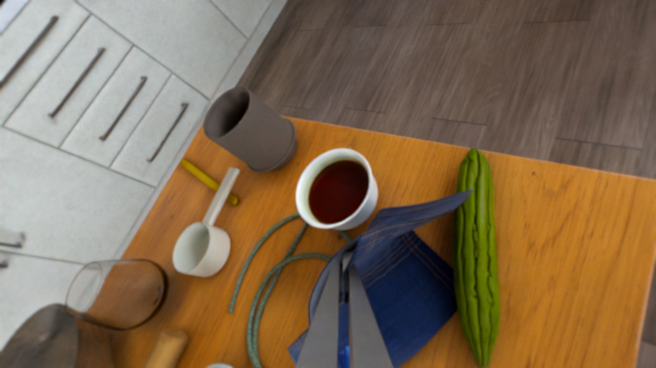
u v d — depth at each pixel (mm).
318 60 1561
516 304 269
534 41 1073
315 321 128
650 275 240
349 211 330
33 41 1066
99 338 419
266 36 1887
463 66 1160
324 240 381
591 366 233
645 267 243
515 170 316
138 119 1391
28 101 1112
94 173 1306
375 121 1235
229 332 385
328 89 1437
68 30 1153
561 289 260
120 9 1259
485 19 1206
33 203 1179
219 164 536
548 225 283
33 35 1088
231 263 431
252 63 1827
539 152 914
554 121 932
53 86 1153
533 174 307
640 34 928
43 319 461
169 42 1423
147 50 1362
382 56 1372
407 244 328
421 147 375
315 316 131
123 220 1429
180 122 1536
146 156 1448
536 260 276
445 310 284
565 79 970
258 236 430
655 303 678
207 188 523
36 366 470
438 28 1295
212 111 421
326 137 451
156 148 1475
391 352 271
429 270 309
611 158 827
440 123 1102
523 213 296
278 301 373
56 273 1279
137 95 1368
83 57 1202
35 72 1110
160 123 1466
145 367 376
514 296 272
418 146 378
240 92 417
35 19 1083
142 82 1338
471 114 1063
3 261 1145
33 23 1082
